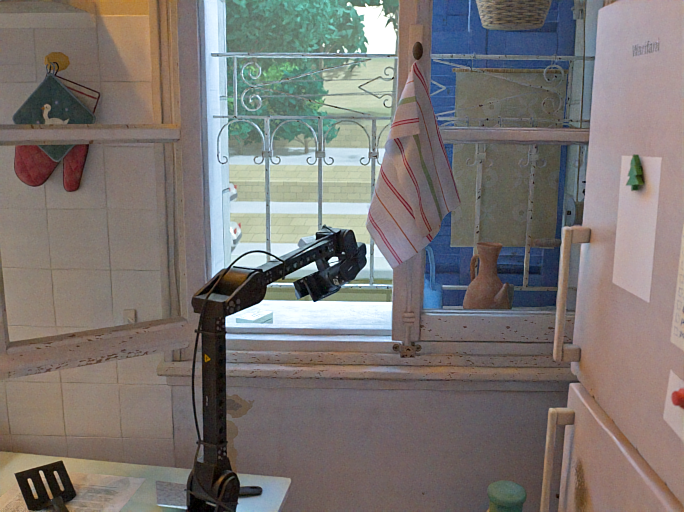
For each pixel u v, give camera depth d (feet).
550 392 5.716
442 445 5.834
